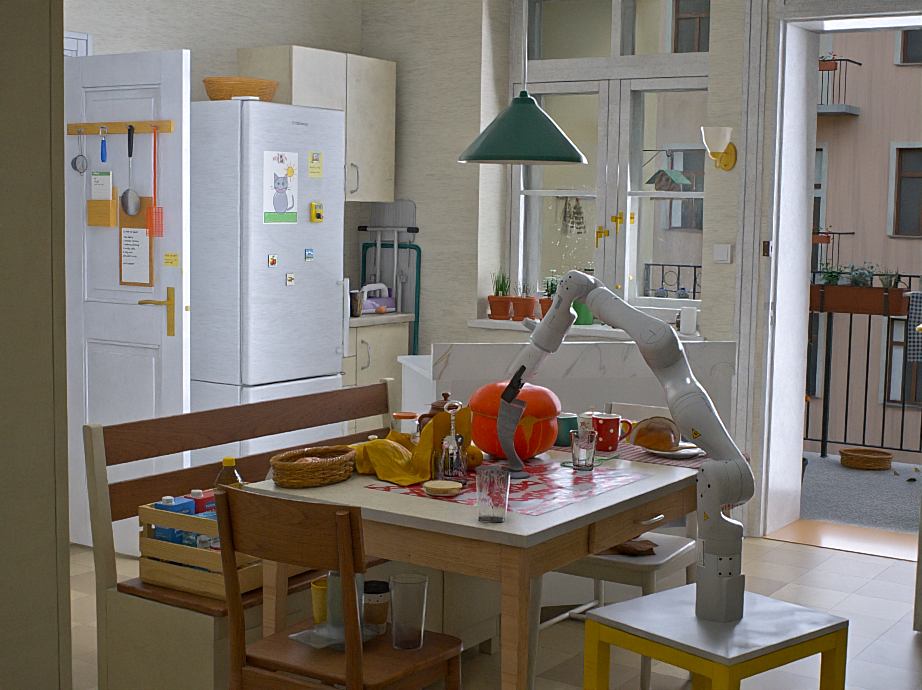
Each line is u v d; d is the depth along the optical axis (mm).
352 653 2735
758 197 5852
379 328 6593
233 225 5496
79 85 5373
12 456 1369
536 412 3557
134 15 5732
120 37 5678
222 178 5511
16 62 1337
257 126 5434
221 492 2838
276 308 5610
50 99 1378
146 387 5313
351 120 6454
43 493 1406
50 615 1424
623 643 2772
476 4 6599
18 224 1355
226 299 5550
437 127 6784
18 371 1368
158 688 3402
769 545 5851
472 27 6622
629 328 3115
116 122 5259
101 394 5452
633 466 3582
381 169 6675
